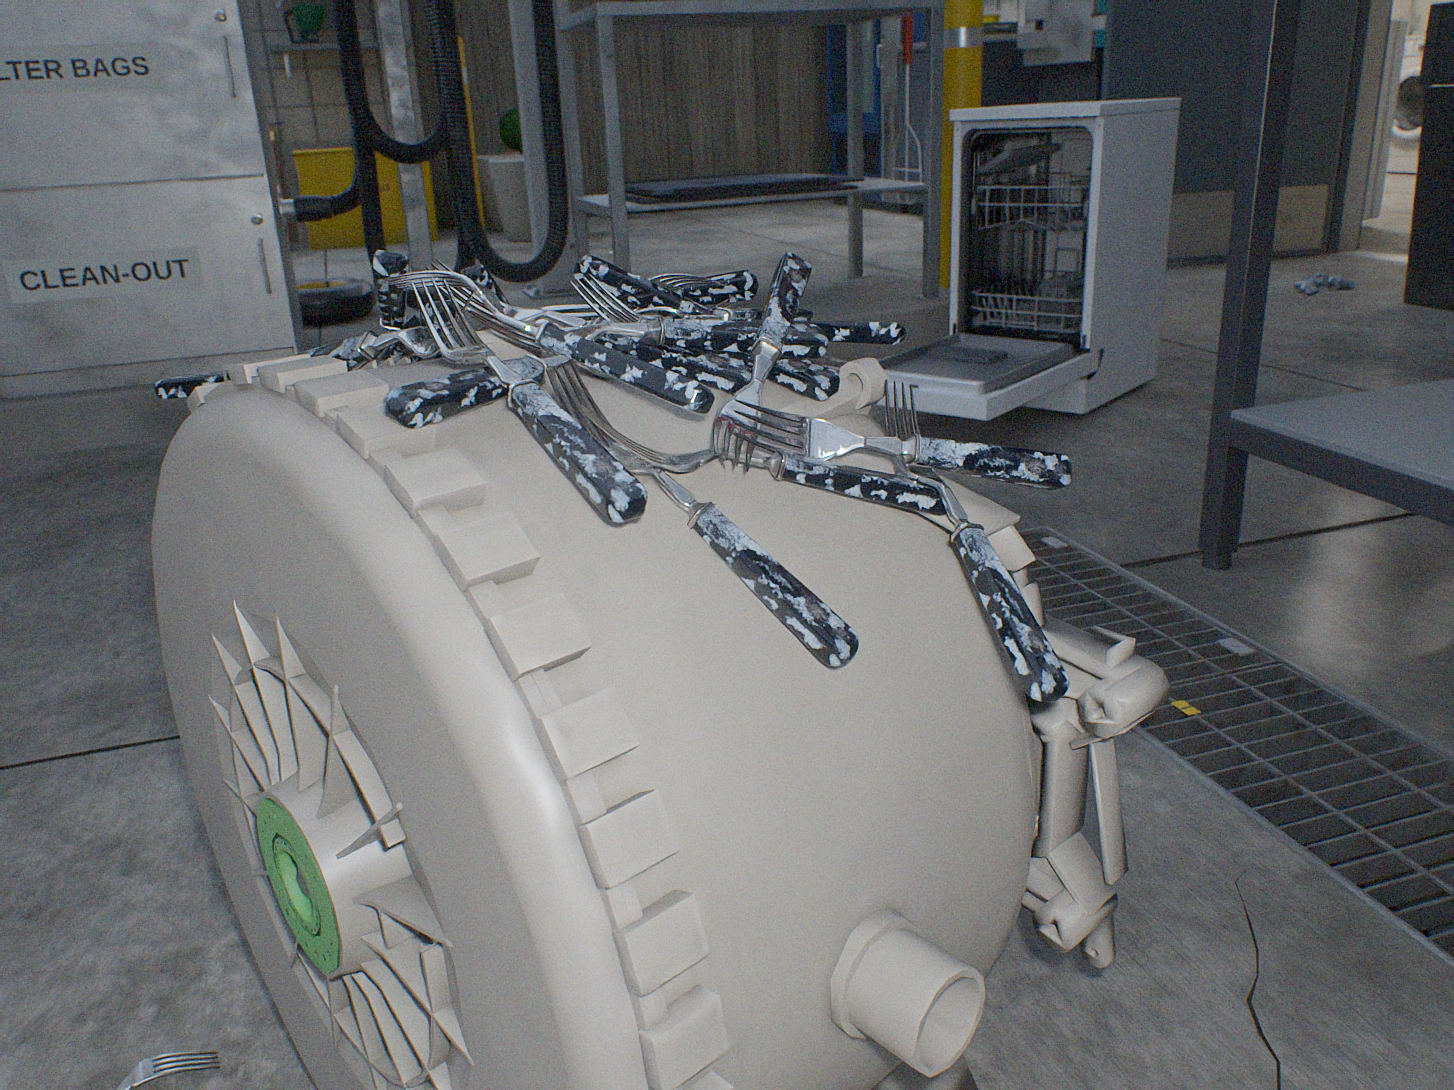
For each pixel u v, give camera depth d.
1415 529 1.750
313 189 6.311
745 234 6.118
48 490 2.276
